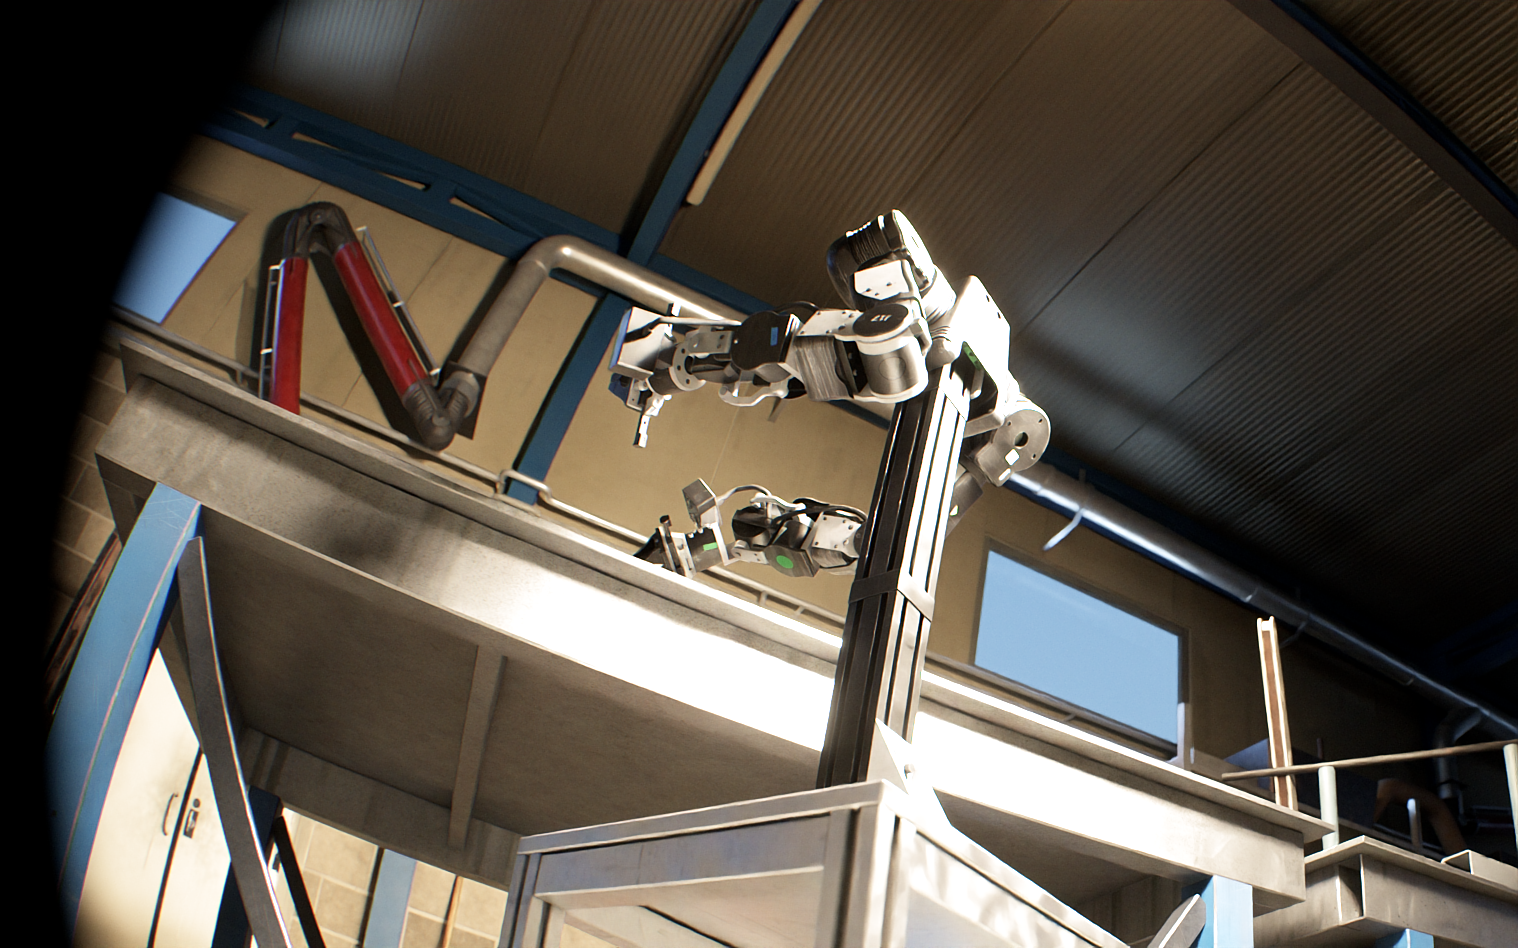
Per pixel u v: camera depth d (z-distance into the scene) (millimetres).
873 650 954
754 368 917
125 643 600
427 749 1494
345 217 3130
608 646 1046
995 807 1342
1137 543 6161
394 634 1165
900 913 600
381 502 882
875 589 984
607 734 1430
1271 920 1933
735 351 923
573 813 1720
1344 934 1846
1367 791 5890
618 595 1075
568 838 704
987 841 1768
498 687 1227
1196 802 1592
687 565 1285
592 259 4095
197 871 2054
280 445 793
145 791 1964
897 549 1002
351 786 1581
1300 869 1693
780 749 1197
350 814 1562
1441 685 7695
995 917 711
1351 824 5547
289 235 2889
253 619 1107
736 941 902
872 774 875
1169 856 1512
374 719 1396
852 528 1269
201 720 671
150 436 654
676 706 1104
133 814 1904
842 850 597
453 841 1678
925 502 1051
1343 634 7068
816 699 1217
